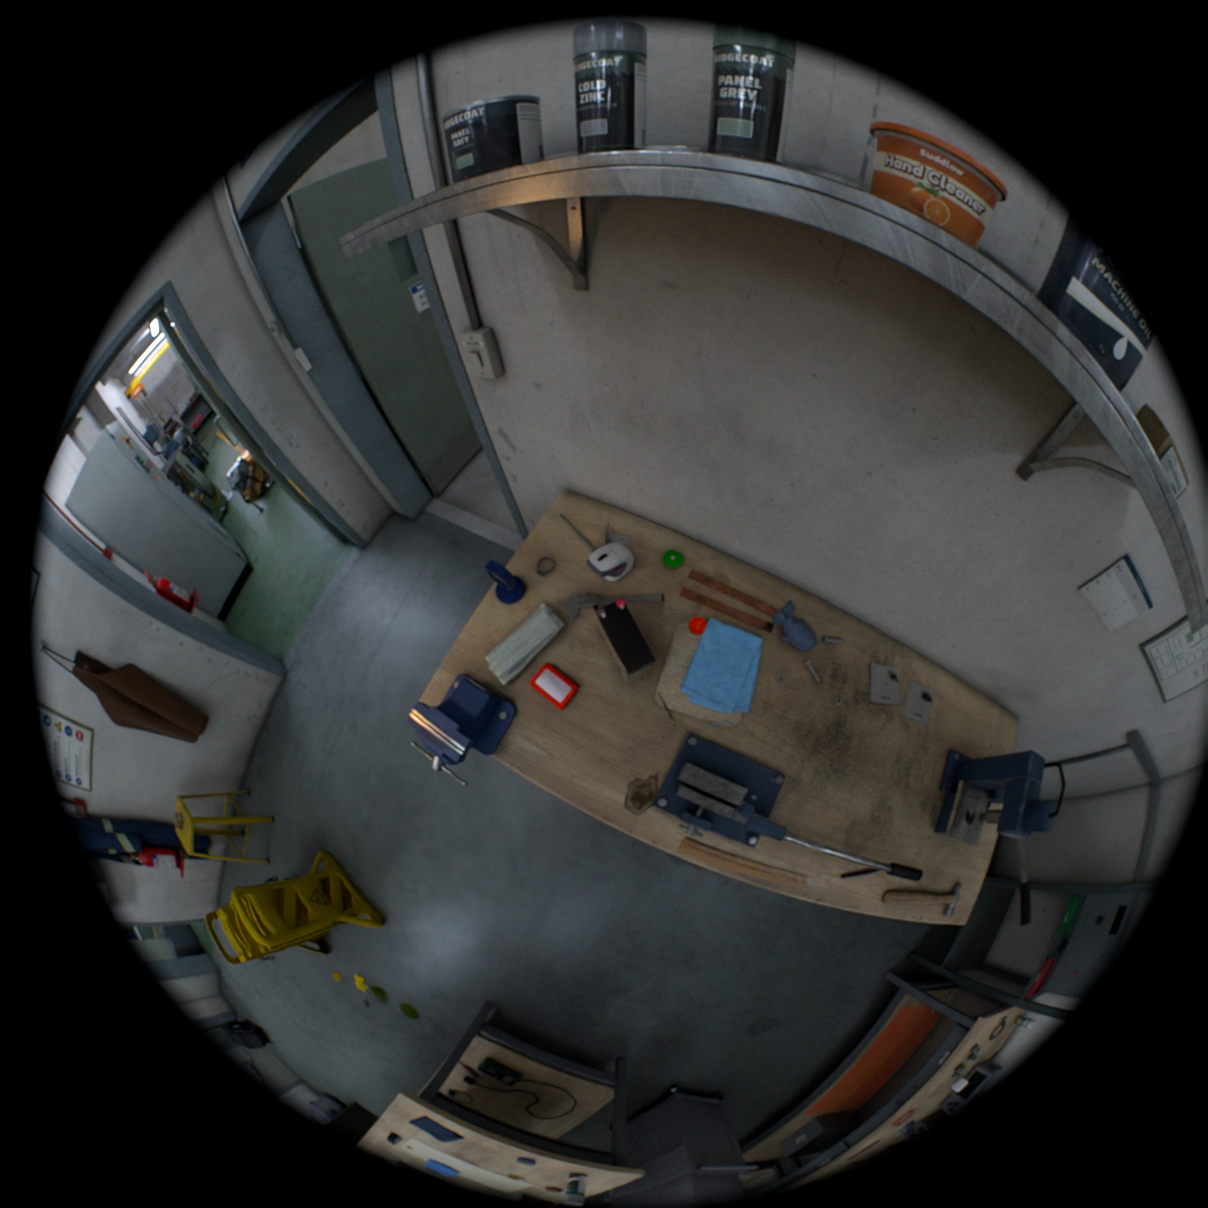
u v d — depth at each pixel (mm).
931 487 421
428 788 1415
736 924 1175
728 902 1224
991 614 514
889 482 467
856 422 419
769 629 796
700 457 653
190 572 1292
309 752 1429
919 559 550
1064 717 506
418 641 1705
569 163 92
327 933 984
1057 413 172
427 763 1463
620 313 440
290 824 1237
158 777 579
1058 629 388
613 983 1055
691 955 1116
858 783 651
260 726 1437
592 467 835
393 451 1611
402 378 1362
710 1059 798
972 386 253
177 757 757
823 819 626
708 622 786
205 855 633
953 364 250
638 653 682
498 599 829
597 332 489
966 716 691
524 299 464
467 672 759
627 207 266
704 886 1262
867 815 620
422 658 1669
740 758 675
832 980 970
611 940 1157
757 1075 692
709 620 790
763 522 721
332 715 1525
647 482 794
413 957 1028
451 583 1838
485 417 826
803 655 774
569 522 908
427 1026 814
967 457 337
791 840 561
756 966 1067
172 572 1114
